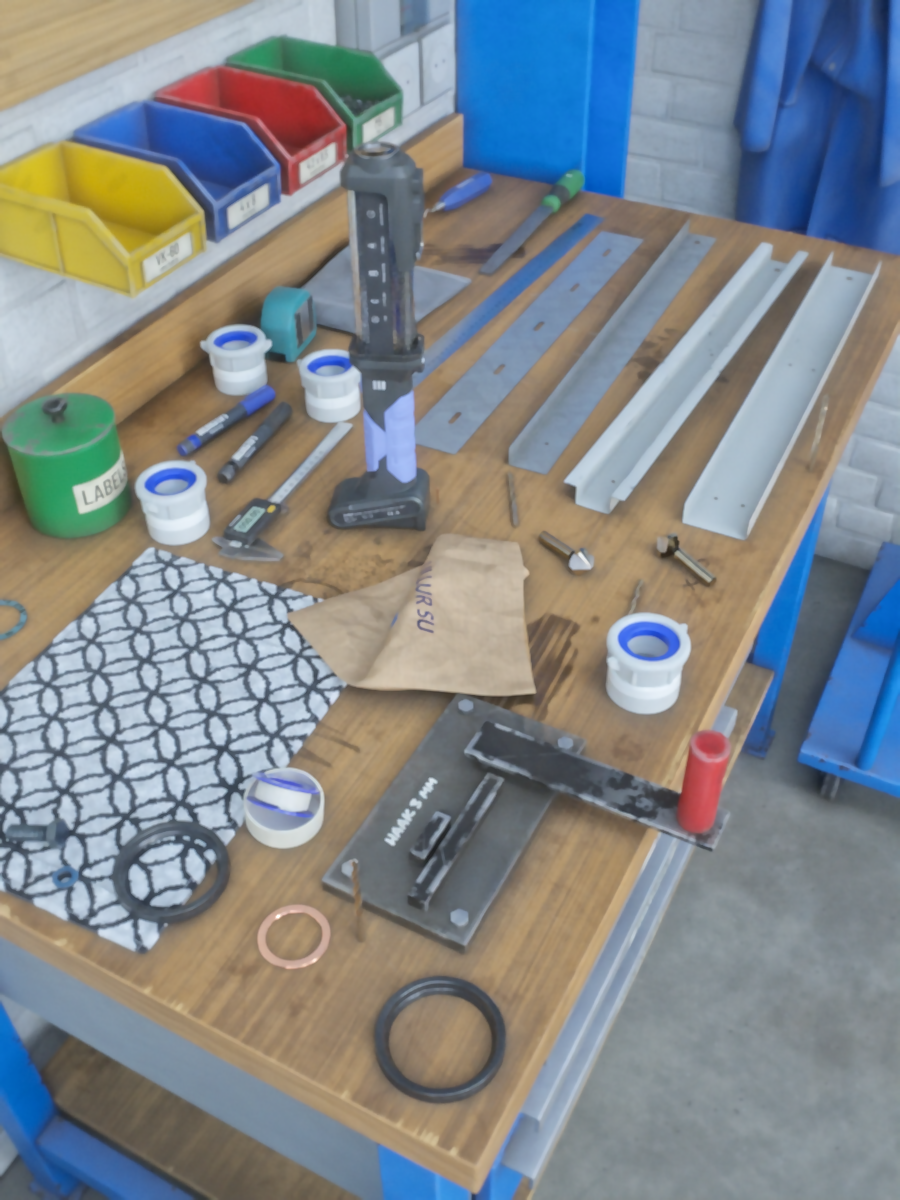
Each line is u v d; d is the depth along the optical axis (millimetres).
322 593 1036
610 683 929
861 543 2410
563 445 1202
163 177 1032
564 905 794
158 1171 1538
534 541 1087
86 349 1204
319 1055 715
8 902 799
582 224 1601
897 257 1523
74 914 787
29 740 904
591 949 773
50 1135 1390
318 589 1040
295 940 776
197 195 1053
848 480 2339
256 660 968
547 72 1637
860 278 1477
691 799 773
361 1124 705
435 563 1022
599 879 809
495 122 1720
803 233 2040
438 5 1505
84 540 1096
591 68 1613
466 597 1003
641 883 1011
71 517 1082
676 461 1180
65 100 1077
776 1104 1596
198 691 942
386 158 876
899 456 2252
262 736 905
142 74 1153
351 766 888
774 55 1763
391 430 1035
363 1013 736
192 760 888
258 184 1100
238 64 1233
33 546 1090
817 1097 1602
